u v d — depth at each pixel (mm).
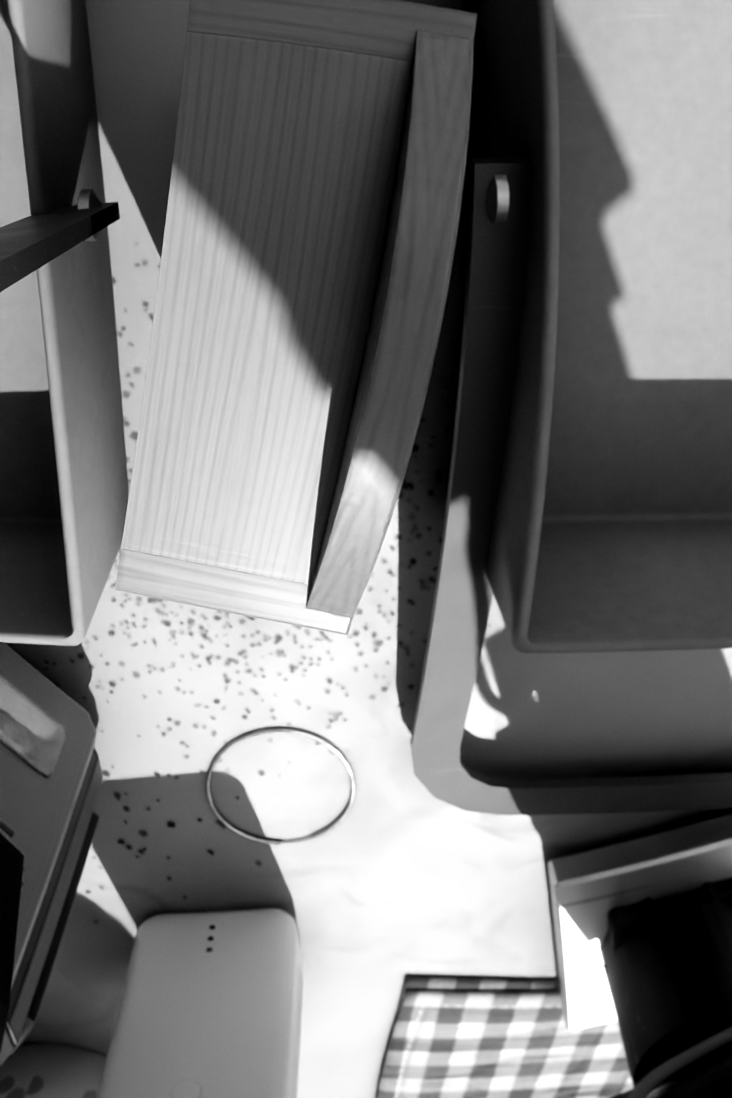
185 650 306
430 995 324
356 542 120
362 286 114
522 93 171
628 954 256
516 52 171
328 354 119
